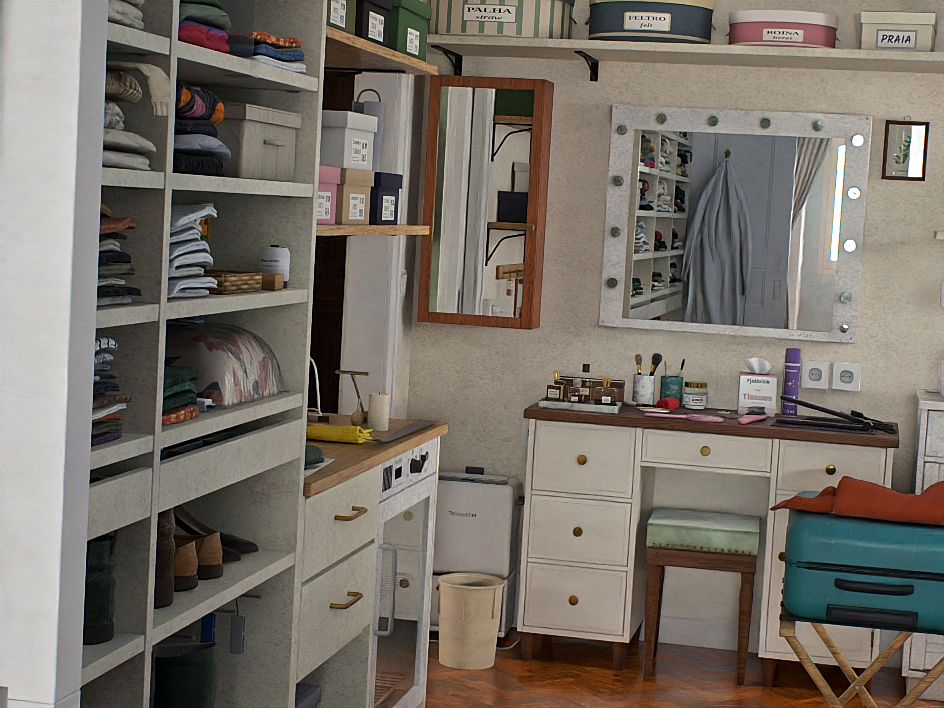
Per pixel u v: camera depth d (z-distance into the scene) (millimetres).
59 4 1114
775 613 5362
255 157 3253
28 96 1122
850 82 5656
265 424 3557
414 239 5959
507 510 5696
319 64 3486
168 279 2946
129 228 2757
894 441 5232
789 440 5322
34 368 1133
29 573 1143
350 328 5688
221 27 3038
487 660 5422
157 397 2805
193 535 3311
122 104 2784
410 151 5827
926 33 5293
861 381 5708
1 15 1123
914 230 5644
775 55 5287
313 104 3494
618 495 5439
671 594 5839
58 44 1116
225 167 3194
